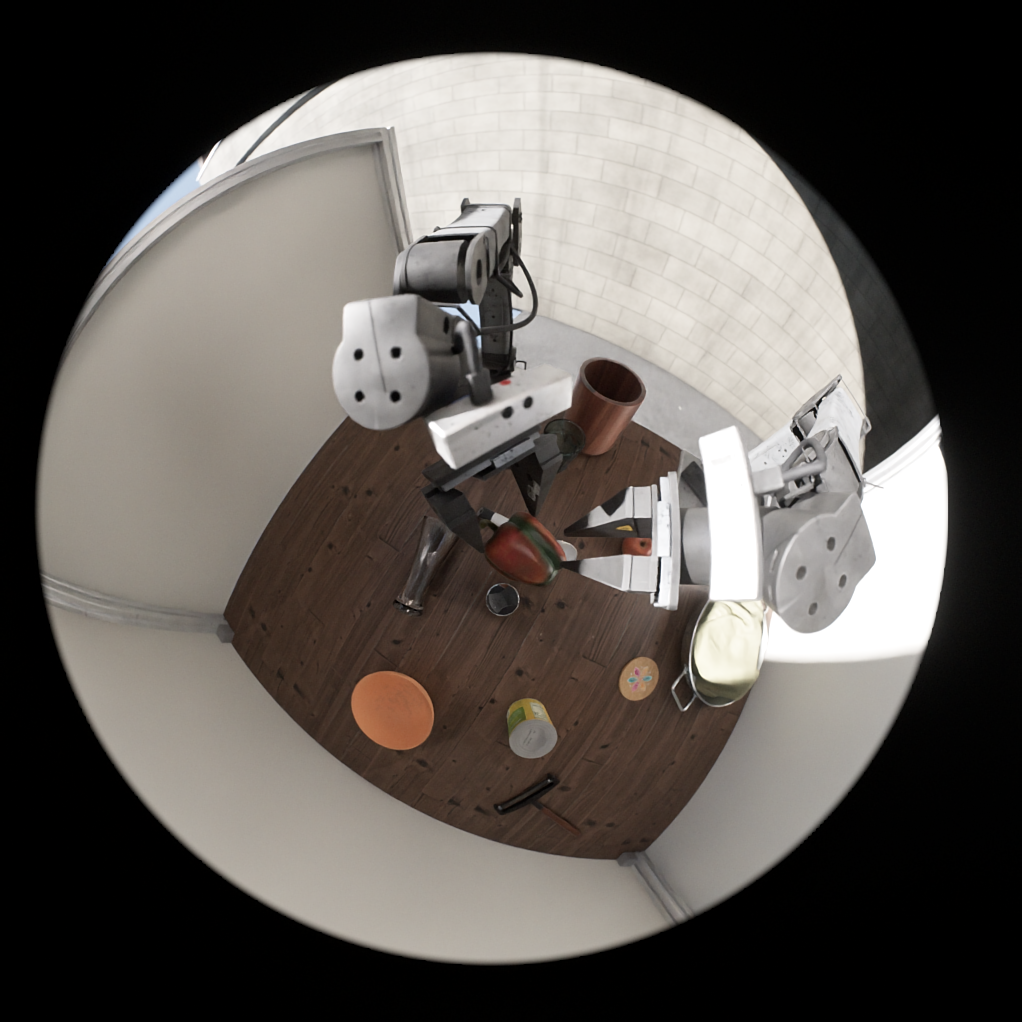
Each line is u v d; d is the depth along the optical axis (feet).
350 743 1.214
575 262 4.844
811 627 0.182
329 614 1.549
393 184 0.832
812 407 0.530
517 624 1.539
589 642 1.482
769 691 0.994
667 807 0.888
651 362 6.252
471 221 0.558
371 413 0.416
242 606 1.528
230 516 1.392
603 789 1.064
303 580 1.629
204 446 1.008
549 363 6.084
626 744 1.197
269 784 0.568
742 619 1.241
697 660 1.231
